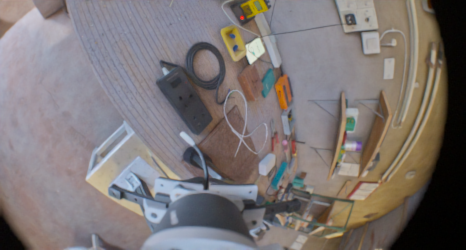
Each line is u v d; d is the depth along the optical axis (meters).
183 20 0.323
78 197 0.584
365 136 0.433
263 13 0.546
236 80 0.440
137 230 0.850
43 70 0.522
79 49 0.732
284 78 0.625
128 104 0.243
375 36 0.223
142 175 0.604
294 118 0.764
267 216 0.353
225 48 0.414
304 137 0.829
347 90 0.459
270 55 0.601
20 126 0.326
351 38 0.338
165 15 0.292
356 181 0.550
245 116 0.467
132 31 0.245
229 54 0.424
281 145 0.697
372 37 0.237
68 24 0.635
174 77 0.277
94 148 0.788
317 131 0.719
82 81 0.763
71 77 0.700
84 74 0.773
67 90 0.678
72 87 0.707
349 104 0.475
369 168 0.347
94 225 0.577
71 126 0.683
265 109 0.559
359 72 0.371
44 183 0.382
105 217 0.689
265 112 0.559
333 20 0.364
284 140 0.692
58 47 0.603
